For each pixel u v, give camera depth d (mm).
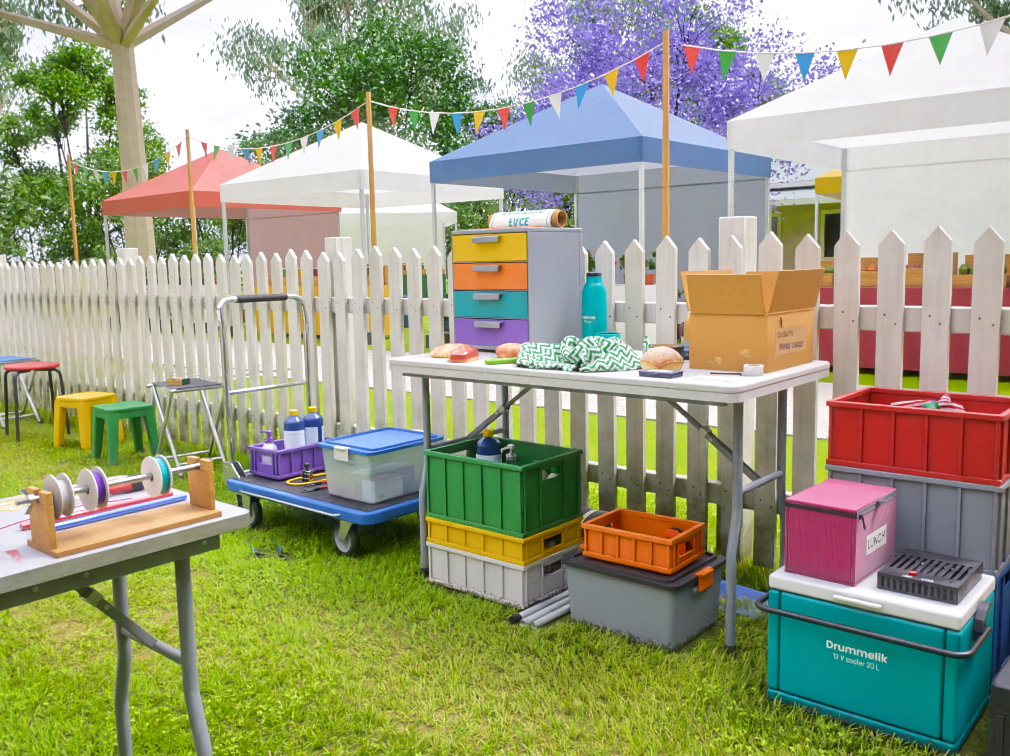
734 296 2299
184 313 4874
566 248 2944
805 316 2447
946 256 2374
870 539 1986
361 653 2356
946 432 2082
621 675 2168
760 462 2783
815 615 1967
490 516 2672
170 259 4907
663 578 2340
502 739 1913
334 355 4168
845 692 1942
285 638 2456
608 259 3063
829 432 2257
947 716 1808
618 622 2421
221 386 4408
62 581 1277
